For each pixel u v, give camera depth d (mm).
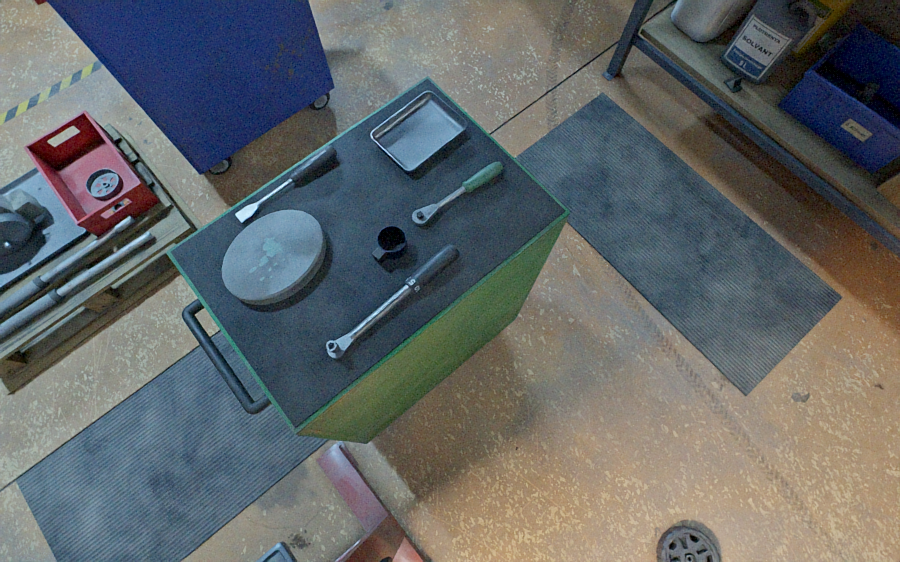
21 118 2006
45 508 1515
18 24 2173
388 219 879
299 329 813
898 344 1664
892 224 1566
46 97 2037
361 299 830
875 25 1743
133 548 1476
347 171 912
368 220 878
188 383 1638
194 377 1644
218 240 868
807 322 1687
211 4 1332
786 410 1596
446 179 904
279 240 834
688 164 1904
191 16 1321
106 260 1610
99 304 1666
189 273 848
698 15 1739
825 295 1718
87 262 1656
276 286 807
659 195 1855
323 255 849
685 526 1471
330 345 772
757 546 1466
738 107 1733
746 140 1938
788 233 1804
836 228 1809
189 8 1301
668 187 1866
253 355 800
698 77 1784
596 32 2127
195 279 844
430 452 1564
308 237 835
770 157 1912
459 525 1493
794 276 1743
